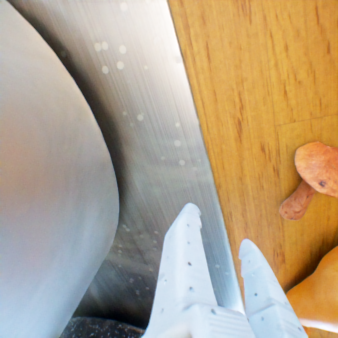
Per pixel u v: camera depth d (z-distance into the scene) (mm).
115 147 162
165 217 187
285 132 130
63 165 99
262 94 123
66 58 135
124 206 192
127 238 215
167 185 168
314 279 152
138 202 185
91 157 120
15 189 76
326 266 141
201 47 118
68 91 112
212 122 138
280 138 133
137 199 184
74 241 106
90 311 338
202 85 128
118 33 120
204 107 135
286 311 84
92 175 120
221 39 114
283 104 123
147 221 195
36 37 107
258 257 106
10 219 74
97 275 270
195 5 108
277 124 129
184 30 116
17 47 93
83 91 144
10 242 73
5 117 78
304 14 100
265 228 172
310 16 100
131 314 306
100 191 128
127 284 263
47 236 89
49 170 92
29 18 127
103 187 131
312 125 124
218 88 127
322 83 112
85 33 125
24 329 79
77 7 118
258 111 128
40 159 88
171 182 166
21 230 77
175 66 123
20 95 86
